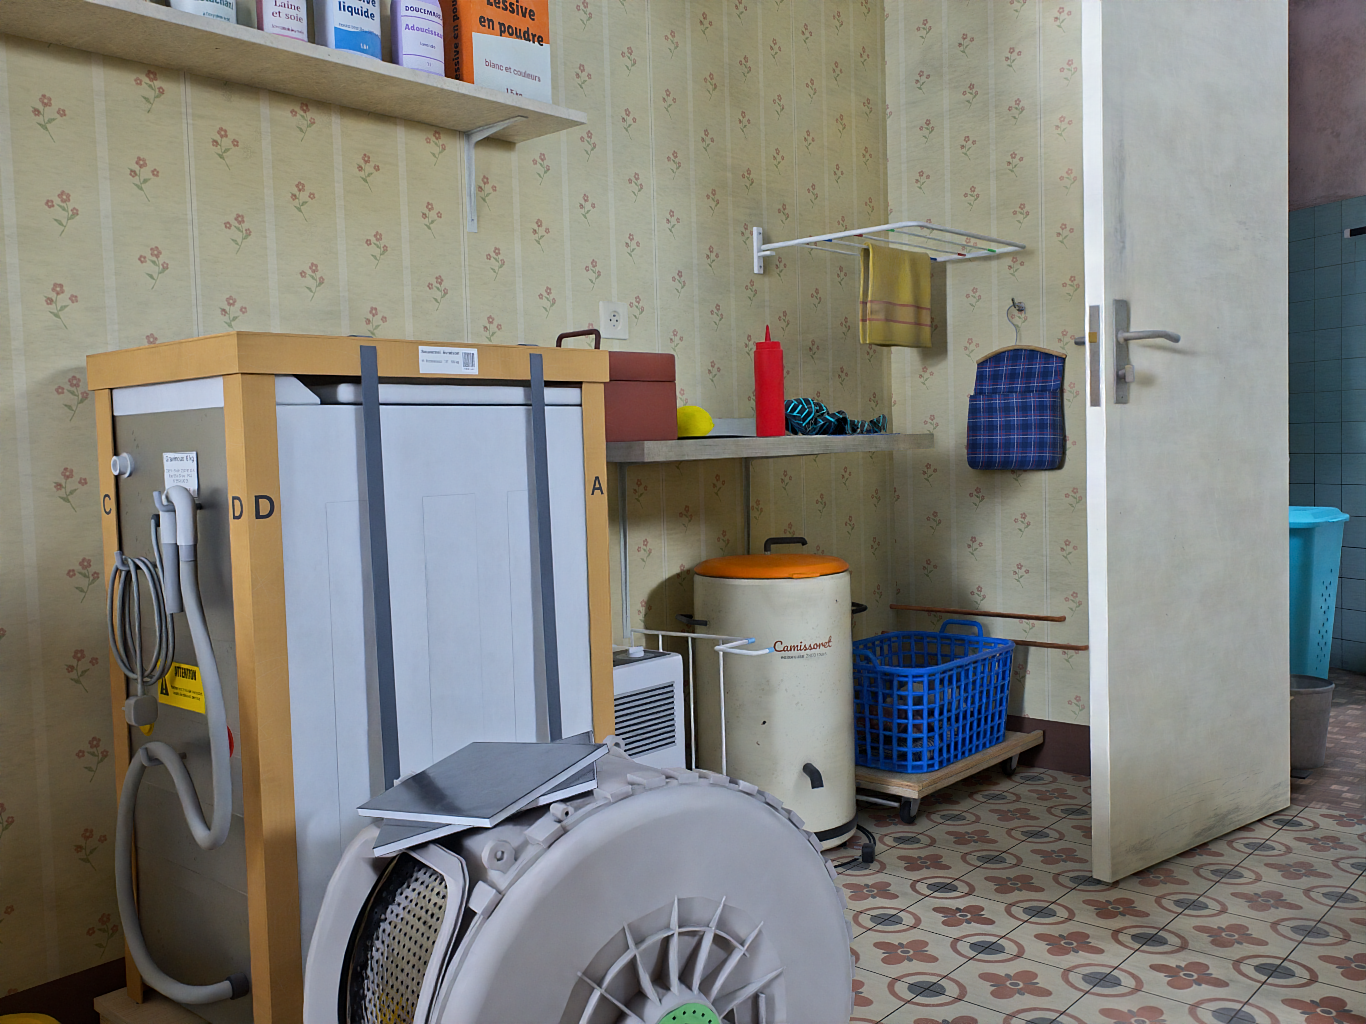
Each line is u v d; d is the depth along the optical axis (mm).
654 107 2676
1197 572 2492
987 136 3176
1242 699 2617
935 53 3262
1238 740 2611
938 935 2138
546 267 2447
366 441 1585
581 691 1900
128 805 1663
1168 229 2394
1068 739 3126
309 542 1543
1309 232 4395
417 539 1666
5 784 1709
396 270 2181
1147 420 2364
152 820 1709
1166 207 2388
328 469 1562
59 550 1758
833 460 3205
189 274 1897
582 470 1895
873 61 3321
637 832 1191
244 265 1964
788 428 2652
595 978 1174
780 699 2470
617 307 2586
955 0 3214
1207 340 2495
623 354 2084
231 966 1579
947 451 3308
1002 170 3154
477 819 1175
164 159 1865
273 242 2002
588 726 1912
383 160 2158
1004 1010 1854
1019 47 3104
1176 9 2392
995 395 3122
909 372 3372
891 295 3034
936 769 2846
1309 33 4365
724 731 2331
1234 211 2549
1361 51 4183
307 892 1548
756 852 1282
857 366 3283
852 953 2074
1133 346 2328
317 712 1555
